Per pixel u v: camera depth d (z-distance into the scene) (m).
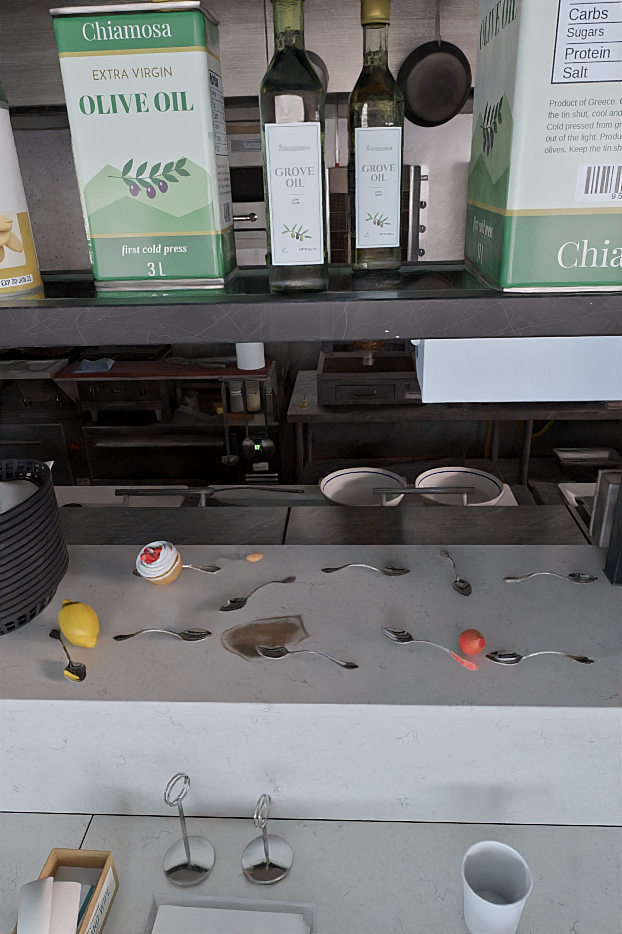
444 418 2.938
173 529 1.375
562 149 0.569
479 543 1.288
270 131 0.591
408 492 1.491
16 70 2.062
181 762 0.865
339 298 0.624
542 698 0.789
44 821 0.907
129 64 0.645
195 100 0.656
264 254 3.471
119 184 0.691
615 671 0.827
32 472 1.010
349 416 2.956
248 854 0.845
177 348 3.175
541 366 0.900
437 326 0.626
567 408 2.926
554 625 0.912
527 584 1.002
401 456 3.916
